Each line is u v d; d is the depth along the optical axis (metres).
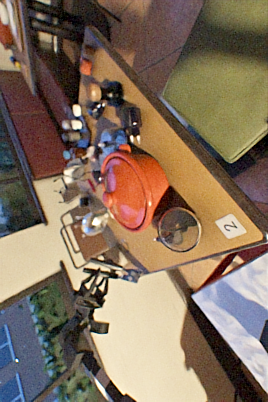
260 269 0.387
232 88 0.429
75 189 1.591
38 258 1.164
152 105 0.353
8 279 1.040
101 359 1.005
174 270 1.507
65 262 1.216
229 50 0.411
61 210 1.422
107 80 0.457
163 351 1.150
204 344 1.279
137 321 1.189
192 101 0.522
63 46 2.159
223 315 0.519
